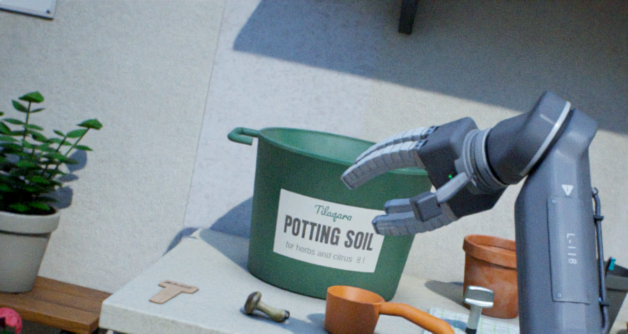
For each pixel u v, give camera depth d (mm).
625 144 2110
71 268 2249
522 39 2094
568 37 2085
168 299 1730
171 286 1790
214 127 2174
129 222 2222
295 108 2154
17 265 2090
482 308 2004
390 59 2122
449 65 2114
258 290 1877
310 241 1872
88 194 2220
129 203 2215
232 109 2165
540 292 1279
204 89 2163
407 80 2126
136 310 1664
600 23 2075
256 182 1932
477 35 2100
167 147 2189
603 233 2143
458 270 2181
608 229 2141
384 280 1926
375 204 1859
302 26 2126
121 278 2244
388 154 1442
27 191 2069
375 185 1848
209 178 2192
